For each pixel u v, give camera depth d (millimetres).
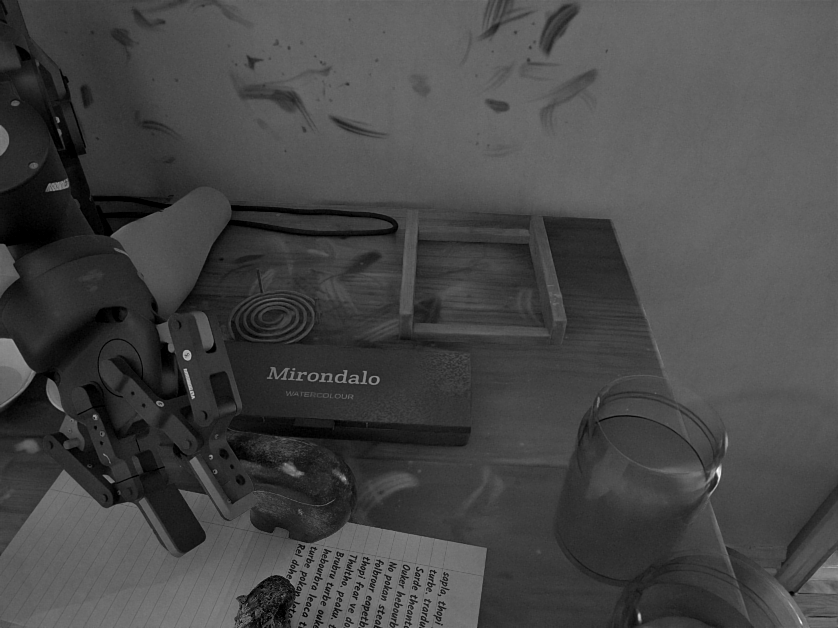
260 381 460
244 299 570
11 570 365
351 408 443
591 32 596
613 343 541
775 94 626
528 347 534
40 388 478
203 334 316
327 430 432
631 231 743
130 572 368
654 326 840
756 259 761
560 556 388
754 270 772
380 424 436
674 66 614
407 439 446
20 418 454
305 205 702
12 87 293
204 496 410
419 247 645
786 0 567
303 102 655
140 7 596
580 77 625
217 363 320
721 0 571
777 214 718
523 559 385
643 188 704
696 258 764
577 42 603
